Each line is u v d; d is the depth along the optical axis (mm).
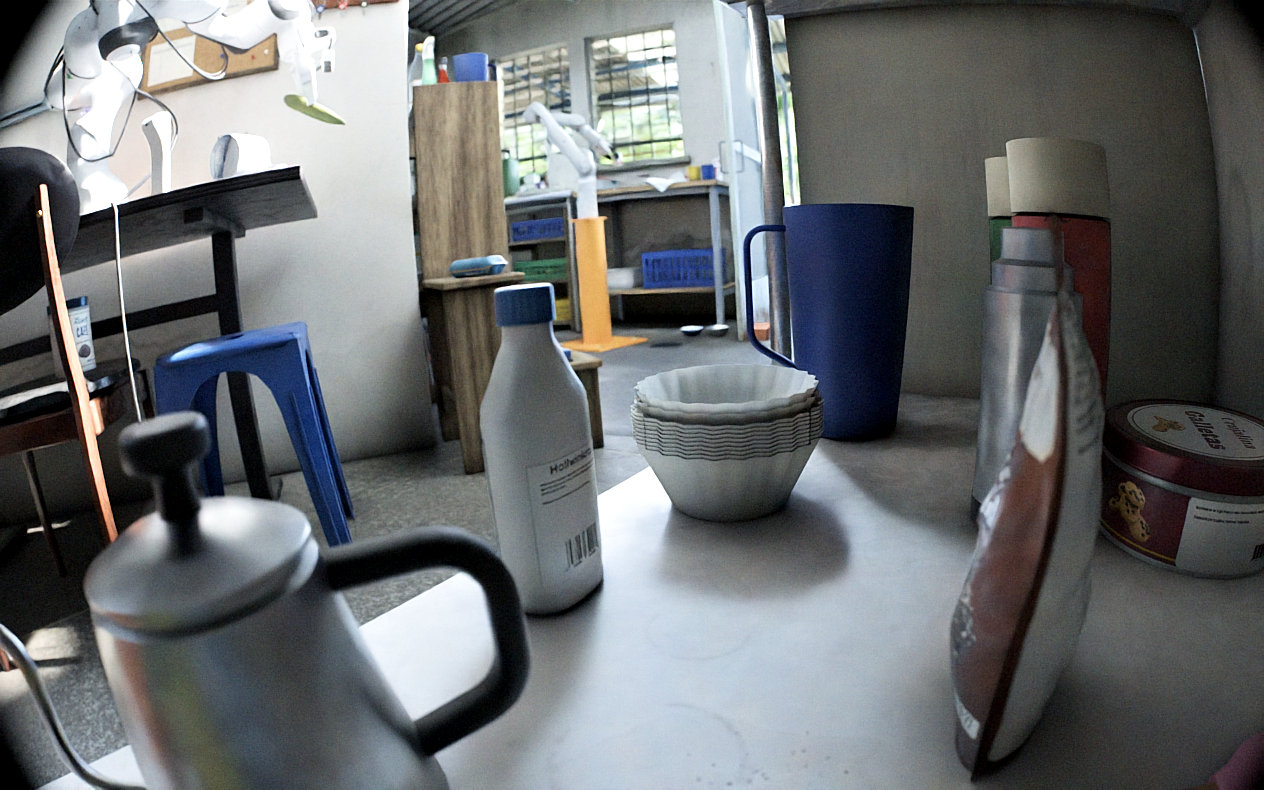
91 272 1295
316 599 179
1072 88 590
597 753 257
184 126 1345
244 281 1535
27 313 1199
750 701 285
